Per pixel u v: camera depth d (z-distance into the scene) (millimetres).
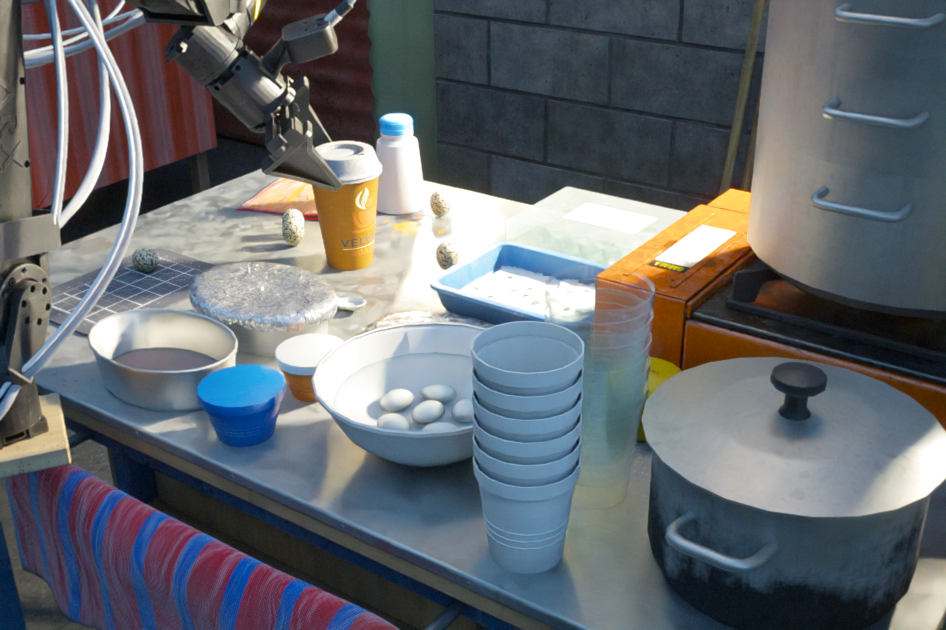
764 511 635
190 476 933
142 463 970
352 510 814
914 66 757
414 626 917
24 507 978
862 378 762
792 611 668
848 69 784
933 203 790
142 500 1074
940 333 881
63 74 835
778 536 648
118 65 3232
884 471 658
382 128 1309
